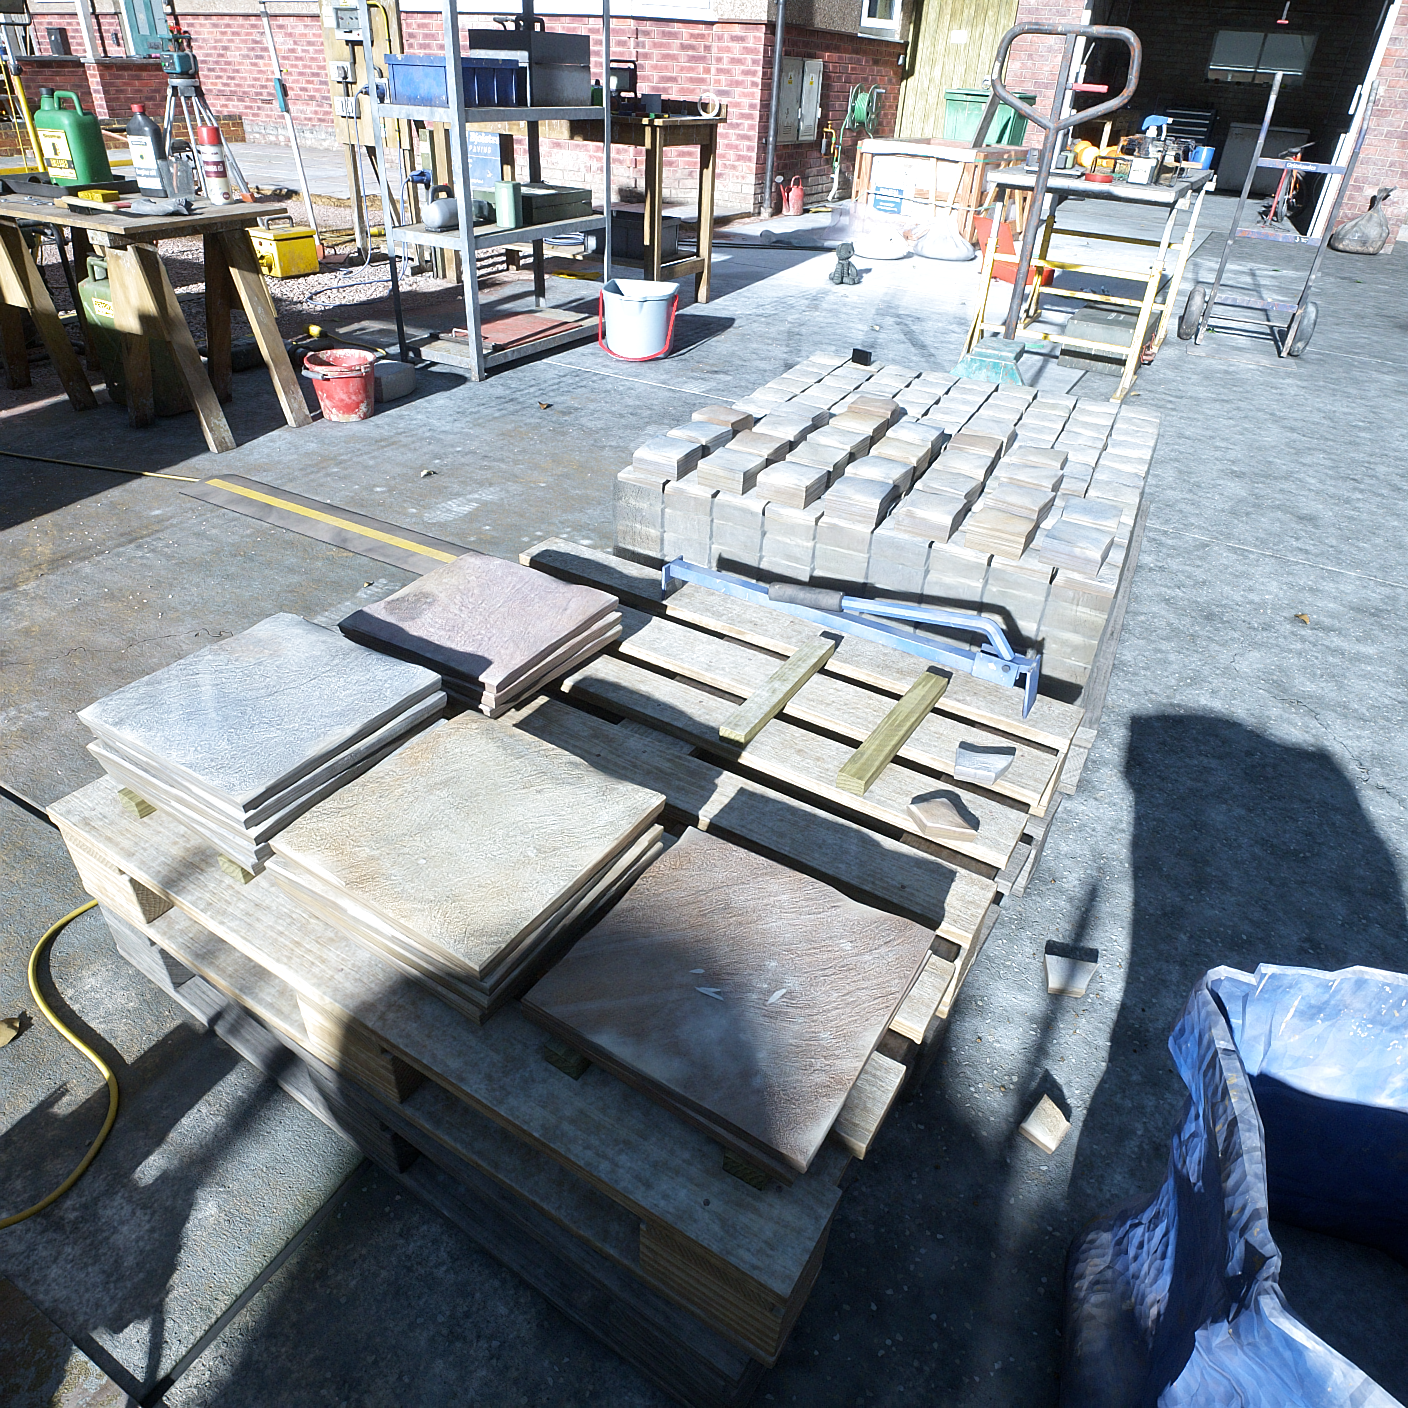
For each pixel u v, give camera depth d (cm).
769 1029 83.1
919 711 133.0
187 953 110.2
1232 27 1256.0
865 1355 93.4
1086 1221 105.6
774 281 557.8
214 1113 111.1
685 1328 81.8
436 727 117.6
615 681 140.1
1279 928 144.4
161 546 233.7
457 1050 87.4
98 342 310.8
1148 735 186.0
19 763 162.3
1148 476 310.3
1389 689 205.2
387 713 109.5
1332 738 188.3
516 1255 97.9
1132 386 400.3
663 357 400.4
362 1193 104.3
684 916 93.5
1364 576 254.4
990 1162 111.0
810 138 831.0
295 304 455.4
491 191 370.8
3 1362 87.9
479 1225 100.2
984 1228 104.5
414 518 254.1
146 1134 108.4
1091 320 415.9
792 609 151.0
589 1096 84.2
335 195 756.3
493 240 343.8
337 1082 100.9
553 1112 82.7
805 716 137.1
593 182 797.6
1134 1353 83.1
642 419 332.2
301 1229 101.1
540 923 88.3
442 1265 98.5
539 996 84.7
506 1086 84.6
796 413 202.3
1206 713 193.6
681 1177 78.4
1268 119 418.0
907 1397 90.4
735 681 141.7
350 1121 105.0
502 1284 97.3
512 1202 90.2
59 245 346.4
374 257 550.6
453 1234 101.2
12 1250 96.8
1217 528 276.4
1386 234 816.5
